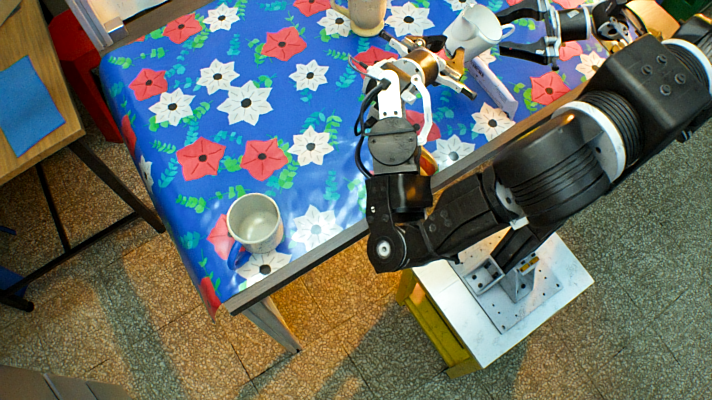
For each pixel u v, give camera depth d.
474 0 1.094
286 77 1.009
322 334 1.604
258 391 1.531
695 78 0.501
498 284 1.176
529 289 1.163
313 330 1.609
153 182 0.931
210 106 0.983
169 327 1.613
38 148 1.045
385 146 0.631
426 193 0.656
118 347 1.584
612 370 1.537
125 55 1.038
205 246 0.861
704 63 0.532
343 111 0.975
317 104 0.982
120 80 1.008
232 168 0.927
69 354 1.570
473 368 1.190
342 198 0.901
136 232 1.748
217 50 1.041
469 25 0.787
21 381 0.972
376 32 1.041
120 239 1.737
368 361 1.568
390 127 0.631
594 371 1.538
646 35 0.525
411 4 1.088
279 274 0.847
